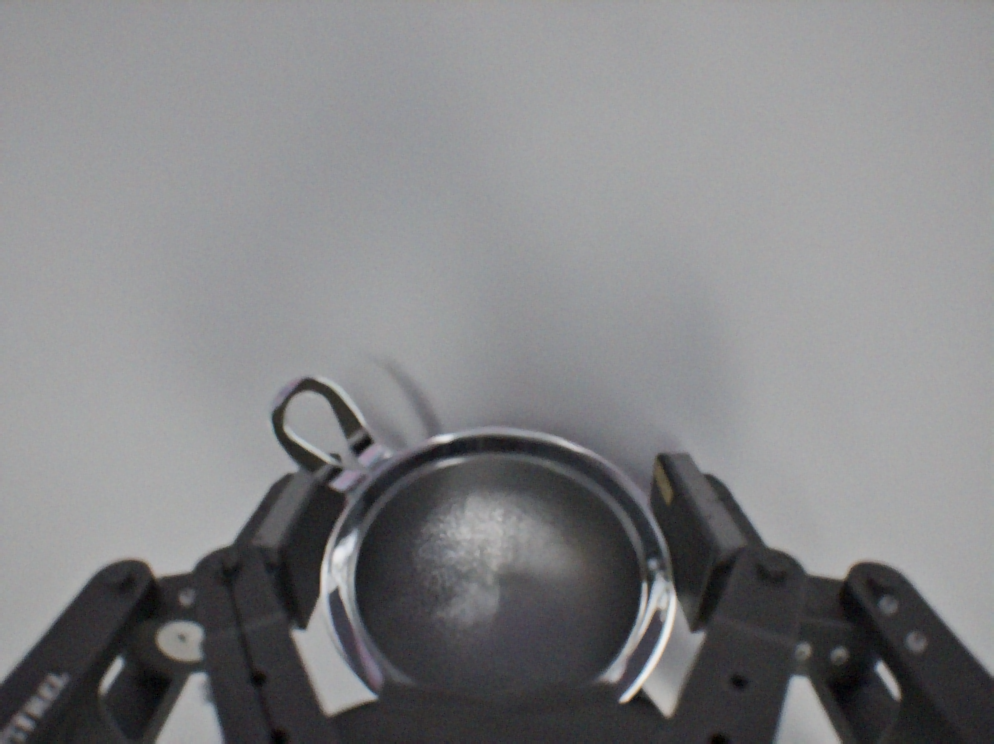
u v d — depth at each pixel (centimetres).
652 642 10.4
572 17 13.0
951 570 13.1
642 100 13.0
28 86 13.9
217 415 13.9
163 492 14.1
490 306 13.4
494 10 13.1
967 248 12.6
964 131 12.5
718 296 13.1
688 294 13.2
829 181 12.8
